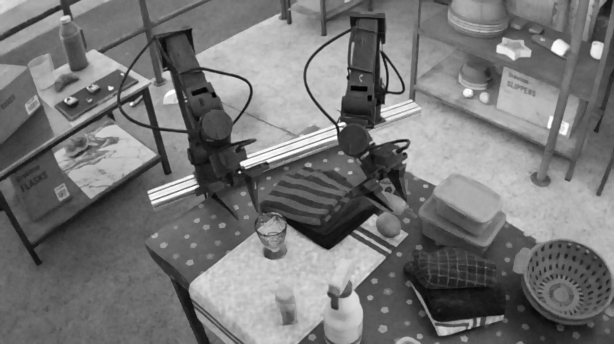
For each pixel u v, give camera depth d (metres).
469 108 2.724
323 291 1.176
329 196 1.370
